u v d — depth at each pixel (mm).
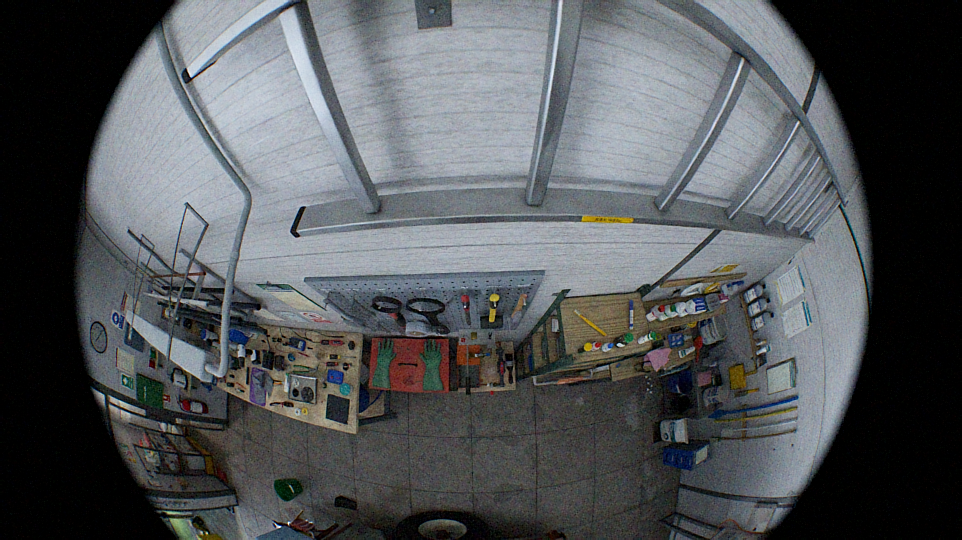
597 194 416
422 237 613
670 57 188
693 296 1137
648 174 410
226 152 292
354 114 307
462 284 821
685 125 287
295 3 94
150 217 333
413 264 735
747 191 309
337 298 934
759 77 114
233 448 1593
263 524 1061
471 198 414
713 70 169
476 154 397
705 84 200
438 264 739
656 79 230
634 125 317
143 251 485
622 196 414
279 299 1015
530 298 956
